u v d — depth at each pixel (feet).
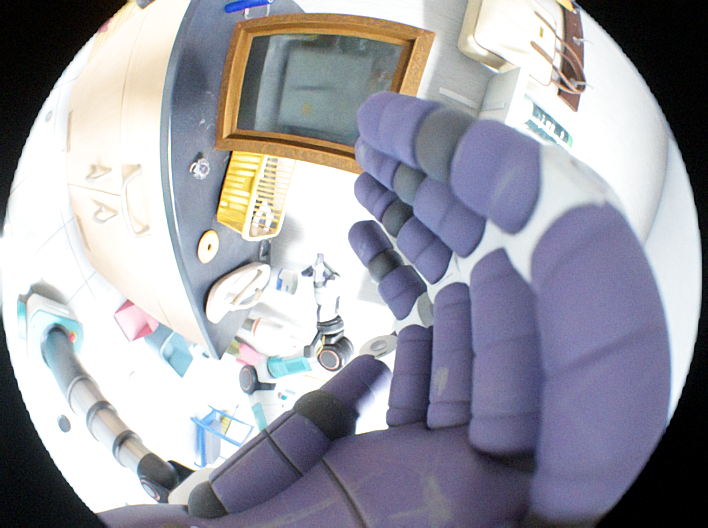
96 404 0.614
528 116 0.801
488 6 0.348
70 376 0.525
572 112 0.780
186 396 4.814
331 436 0.169
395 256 0.254
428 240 0.191
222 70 0.565
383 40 0.487
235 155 0.996
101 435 0.469
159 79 0.384
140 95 0.410
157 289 1.191
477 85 0.995
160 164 0.592
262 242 1.805
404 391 0.182
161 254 0.956
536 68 0.567
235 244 1.381
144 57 0.276
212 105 0.652
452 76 1.006
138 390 2.765
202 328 1.240
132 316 2.699
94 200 0.809
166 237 0.870
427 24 0.762
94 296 1.721
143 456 0.629
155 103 0.454
